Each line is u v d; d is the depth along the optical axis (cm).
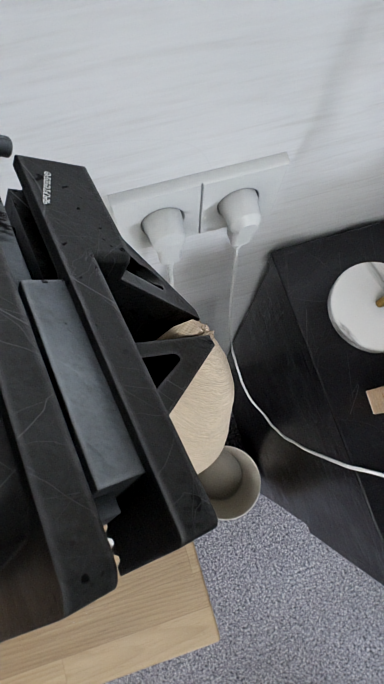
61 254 7.7
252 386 86.0
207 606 54.0
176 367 11.0
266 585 122.3
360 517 46.8
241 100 26.5
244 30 21.9
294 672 117.0
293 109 28.8
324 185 40.3
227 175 32.4
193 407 21.2
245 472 123.2
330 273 48.1
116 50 20.8
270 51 23.6
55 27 18.9
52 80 21.3
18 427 5.4
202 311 68.5
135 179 30.9
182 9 19.8
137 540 6.7
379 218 52.7
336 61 25.8
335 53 25.2
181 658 116.9
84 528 5.1
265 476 102.4
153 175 31.1
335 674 117.2
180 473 6.2
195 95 25.0
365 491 42.1
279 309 53.9
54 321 7.0
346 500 49.8
